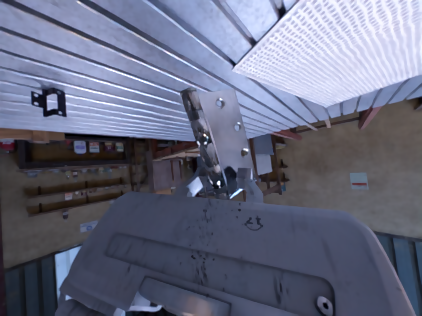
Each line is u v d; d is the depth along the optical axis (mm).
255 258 77
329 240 76
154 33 166
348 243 73
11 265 2345
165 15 149
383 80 334
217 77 272
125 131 520
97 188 3167
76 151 2784
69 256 2951
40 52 173
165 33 168
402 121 2056
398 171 2103
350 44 212
